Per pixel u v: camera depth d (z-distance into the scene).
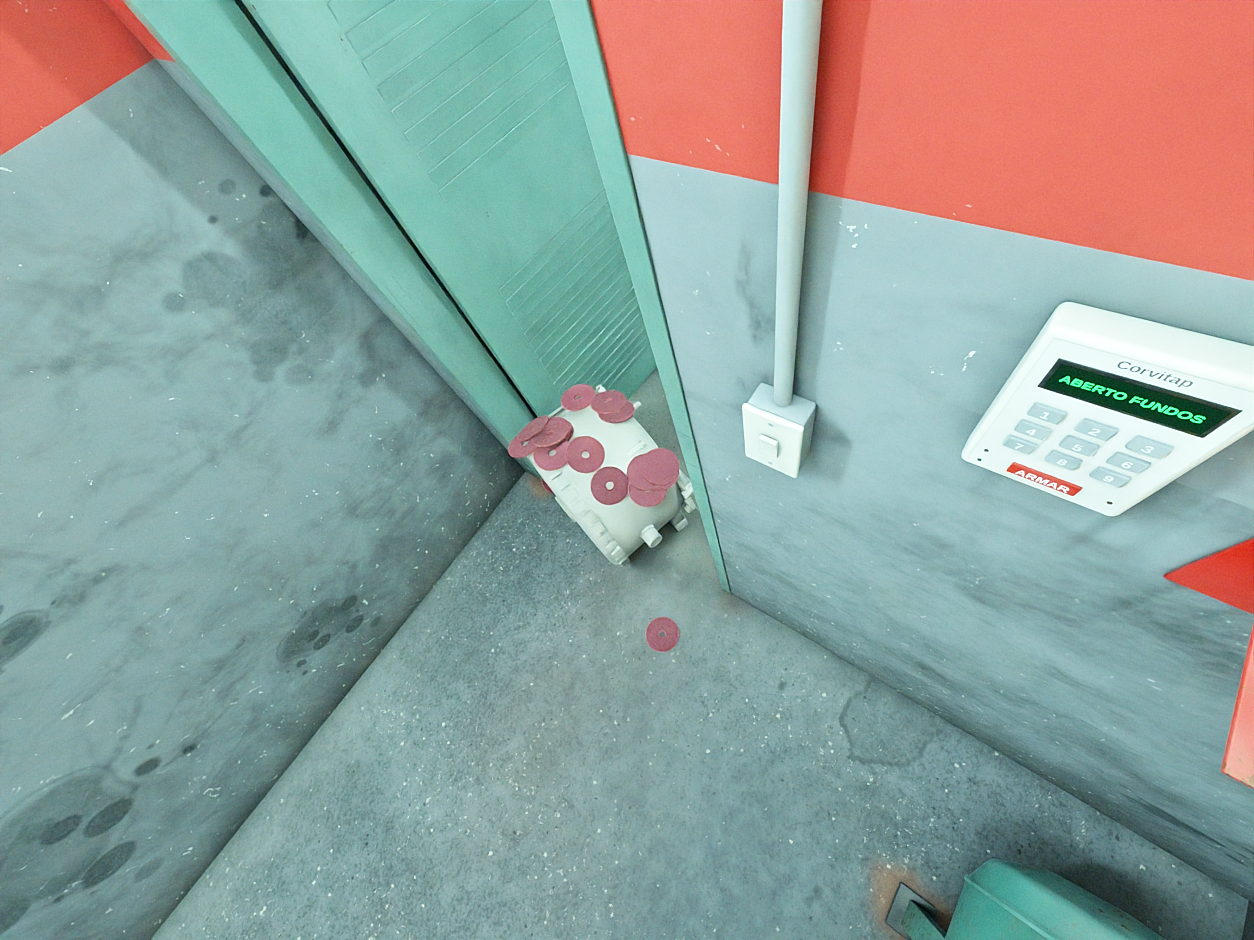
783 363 0.497
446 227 1.194
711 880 1.367
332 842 1.599
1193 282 0.273
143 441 1.037
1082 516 0.465
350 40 0.894
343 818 1.626
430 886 1.490
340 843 1.593
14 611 0.984
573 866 1.444
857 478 0.639
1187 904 1.174
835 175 0.338
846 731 1.467
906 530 0.675
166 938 1.563
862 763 1.423
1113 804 1.156
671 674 1.635
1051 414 0.354
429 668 1.805
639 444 1.480
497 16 1.061
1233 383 0.275
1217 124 0.222
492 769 1.607
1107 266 0.290
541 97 1.223
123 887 1.421
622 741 1.571
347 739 1.744
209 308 1.034
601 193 1.512
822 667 1.558
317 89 0.892
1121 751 0.871
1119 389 0.312
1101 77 0.231
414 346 1.449
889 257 0.365
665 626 1.705
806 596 1.217
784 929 1.292
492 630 1.826
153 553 1.136
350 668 1.782
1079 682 0.747
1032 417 0.369
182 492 1.132
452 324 1.369
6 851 1.146
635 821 1.465
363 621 1.738
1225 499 0.367
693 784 1.480
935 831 1.324
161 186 0.905
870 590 0.935
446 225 1.191
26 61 0.739
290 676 1.585
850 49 0.277
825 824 1.376
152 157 0.881
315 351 1.238
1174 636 0.530
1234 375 0.273
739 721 1.533
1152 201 0.256
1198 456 0.319
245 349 1.116
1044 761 1.194
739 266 0.457
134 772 1.310
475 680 1.752
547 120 1.265
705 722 1.550
